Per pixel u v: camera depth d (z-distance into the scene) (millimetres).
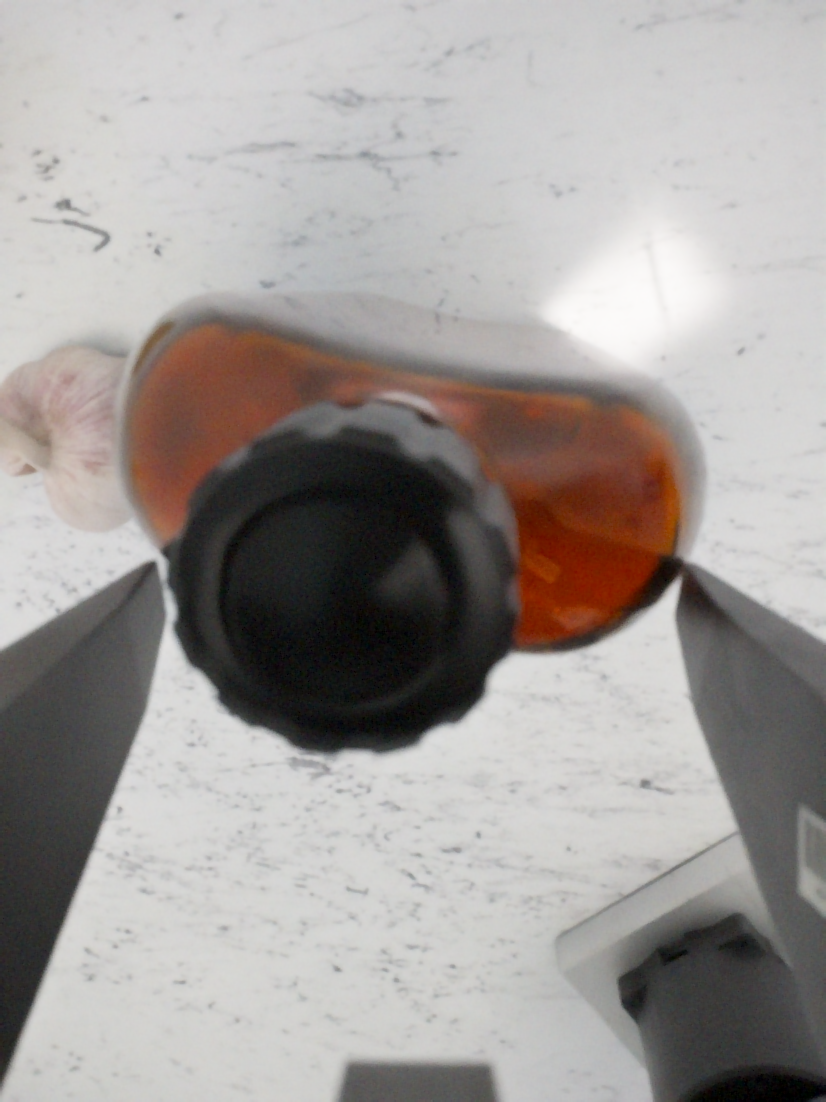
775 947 306
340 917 341
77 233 277
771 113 249
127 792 334
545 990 342
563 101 253
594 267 265
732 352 268
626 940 312
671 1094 263
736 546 285
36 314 286
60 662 97
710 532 285
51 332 287
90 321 285
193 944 352
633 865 322
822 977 92
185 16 256
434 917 337
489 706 310
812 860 92
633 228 261
